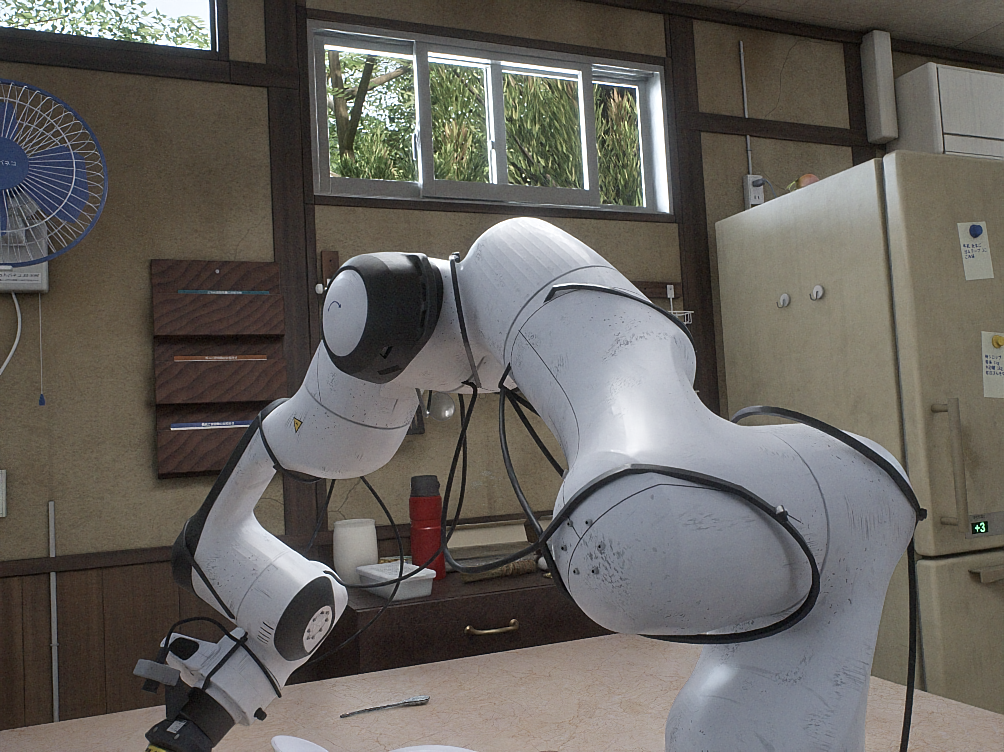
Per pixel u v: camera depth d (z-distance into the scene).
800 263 2.326
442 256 2.370
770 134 2.832
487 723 1.253
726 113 2.780
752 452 0.470
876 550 0.501
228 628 2.087
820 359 2.268
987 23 2.990
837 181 2.197
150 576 2.030
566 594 0.474
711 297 2.696
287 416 0.842
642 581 0.421
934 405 1.992
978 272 2.092
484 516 2.353
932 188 2.055
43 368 1.978
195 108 2.150
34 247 1.943
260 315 2.110
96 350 2.023
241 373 2.083
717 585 0.429
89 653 1.969
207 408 2.095
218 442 2.051
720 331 2.705
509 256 0.628
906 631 2.037
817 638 0.493
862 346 2.136
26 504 1.944
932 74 2.854
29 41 2.012
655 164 2.728
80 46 2.053
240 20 2.210
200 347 2.100
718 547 0.426
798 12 2.832
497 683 1.454
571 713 1.277
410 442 2.296
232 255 2.157
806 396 2.318
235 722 0.945
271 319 2.120
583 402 0.534
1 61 1.993
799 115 2.896
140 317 2.065
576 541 0.442
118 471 2.021
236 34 2.203
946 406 1.960
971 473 2.032
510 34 2.503
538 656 1.616
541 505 2.426
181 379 2.030
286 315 2.192
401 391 0.799
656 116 2.716
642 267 2.614
